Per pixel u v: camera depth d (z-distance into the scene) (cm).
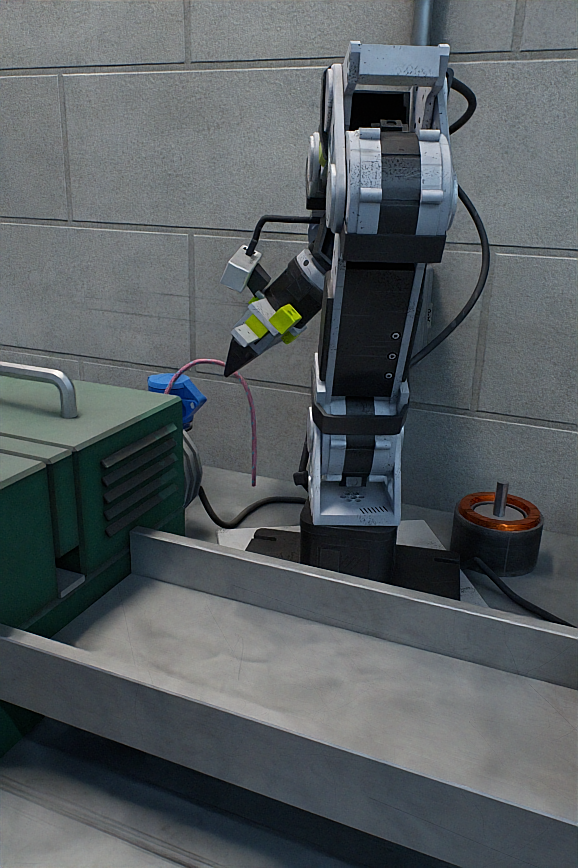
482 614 48.2
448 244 85.2
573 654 46.4
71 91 98.4
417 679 47.5
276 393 100.1
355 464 62.6
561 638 46.4
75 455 50.5
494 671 48.5
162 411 60.0
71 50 96.6
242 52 87.9
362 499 65.8
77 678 42.7
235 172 92.8
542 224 80.7
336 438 61.4
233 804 45.2
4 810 44.3
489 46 77.5
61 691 43.7
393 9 80.0
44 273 109.3
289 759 38.1
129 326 106.2
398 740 42.3
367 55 45.7
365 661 49.2
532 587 70.7
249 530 78.1
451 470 93.5
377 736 42.5
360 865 41.4
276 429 101.8
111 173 99.8
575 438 86.2
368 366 58.9
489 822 34.3
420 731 43.0
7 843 42.2
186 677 47.1
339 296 53.7
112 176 99.9
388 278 52.8
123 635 51.2
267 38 86.2
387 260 47.5
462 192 69.3
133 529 58.3
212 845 42.4
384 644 51.0
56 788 46.0
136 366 107.9
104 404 59.8
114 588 57.0
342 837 43.2
